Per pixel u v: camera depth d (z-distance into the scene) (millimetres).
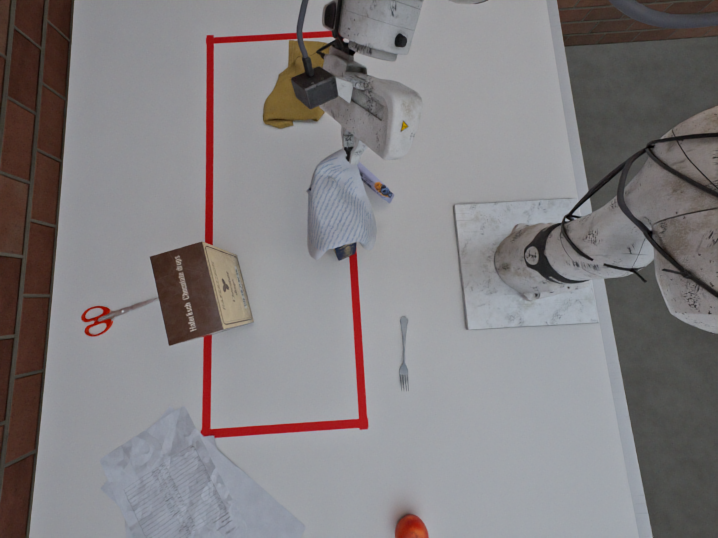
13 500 712
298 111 663
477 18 715
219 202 649
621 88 1659
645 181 325
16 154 756
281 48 702
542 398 594
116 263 630
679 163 293
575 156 670
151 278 626
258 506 565
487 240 628
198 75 692
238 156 664
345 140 410
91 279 625
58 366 600
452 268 630
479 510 566
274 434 583
